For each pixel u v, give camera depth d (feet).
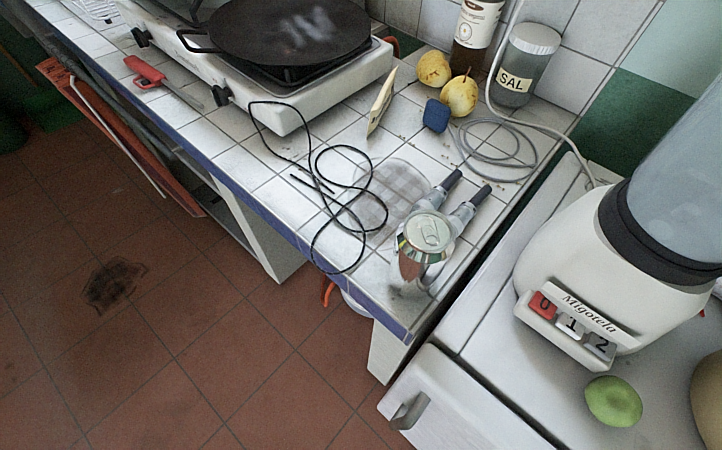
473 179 1.800
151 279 4.184
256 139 1.875
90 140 5.499
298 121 1.842
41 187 4.891
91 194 4.875
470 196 1.729
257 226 3.134
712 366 1.155
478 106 2.186
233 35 1.838
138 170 5.193
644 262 0.933
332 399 3.542
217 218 4.580
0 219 4.541
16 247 4.319
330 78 1.872
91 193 4.885
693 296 0.927
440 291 1.416
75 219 4.615
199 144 1.824
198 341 3.794
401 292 1.338
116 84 2.224
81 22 2.479
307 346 3.837
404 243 1.087
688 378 1.236
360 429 3.402
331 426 3.401
